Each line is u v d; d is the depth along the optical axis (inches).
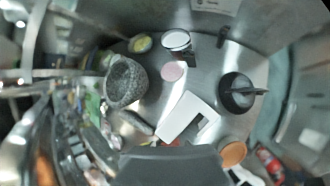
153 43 9.74
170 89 10.51
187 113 6.57
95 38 9.34
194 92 9.24
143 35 8.70
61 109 115.06
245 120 6.53
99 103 19.14
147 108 12.66
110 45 14.96
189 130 10.47
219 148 7.68
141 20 5.92
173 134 7.50
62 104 114.79
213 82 7.85
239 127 7.10
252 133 25.09
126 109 13.69
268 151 11.47
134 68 6.98
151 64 10.83
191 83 9.15
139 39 9.53
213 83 7.89
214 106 8.45
